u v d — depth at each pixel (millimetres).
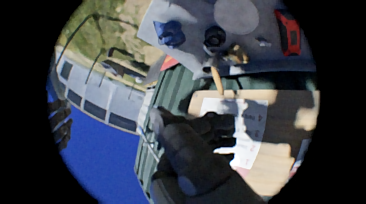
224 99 333
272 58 185
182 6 159
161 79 1222
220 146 106
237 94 295
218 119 93
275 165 72
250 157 161
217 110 341
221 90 241
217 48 298
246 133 213
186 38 298
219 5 93
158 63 1811
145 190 535
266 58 207
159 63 1746
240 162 177
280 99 147
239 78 404
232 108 291
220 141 108
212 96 390
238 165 176
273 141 124
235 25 125
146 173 662
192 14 182
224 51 269
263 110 192
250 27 107
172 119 65
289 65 120
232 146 95
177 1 142
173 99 819
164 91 1048
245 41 202
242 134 223
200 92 460
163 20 225
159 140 58
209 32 206
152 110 89
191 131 57
